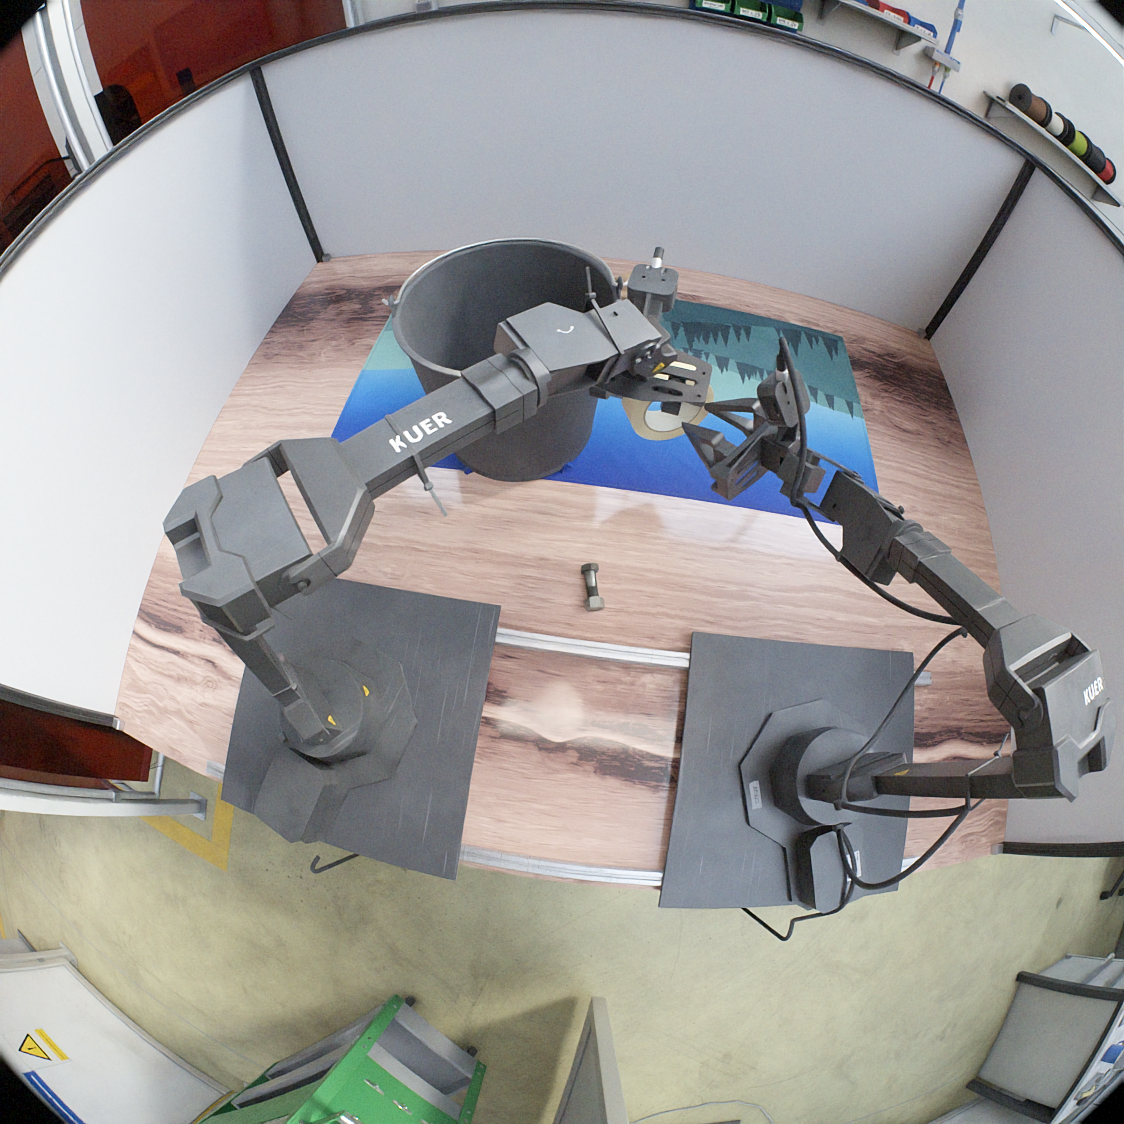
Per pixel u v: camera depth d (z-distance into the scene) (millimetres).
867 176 651
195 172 516
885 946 984
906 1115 557
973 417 810
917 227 711
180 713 602
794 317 949
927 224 693
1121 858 884
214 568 224
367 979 968
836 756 506
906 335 963
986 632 256
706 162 734
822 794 458
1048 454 579
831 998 926
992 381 733
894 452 813
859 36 750
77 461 483
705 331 911
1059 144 591
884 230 753
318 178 802
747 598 698
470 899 1100
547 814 581
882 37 709
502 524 738
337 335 909
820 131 597
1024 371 626
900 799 549
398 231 969
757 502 759
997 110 703
